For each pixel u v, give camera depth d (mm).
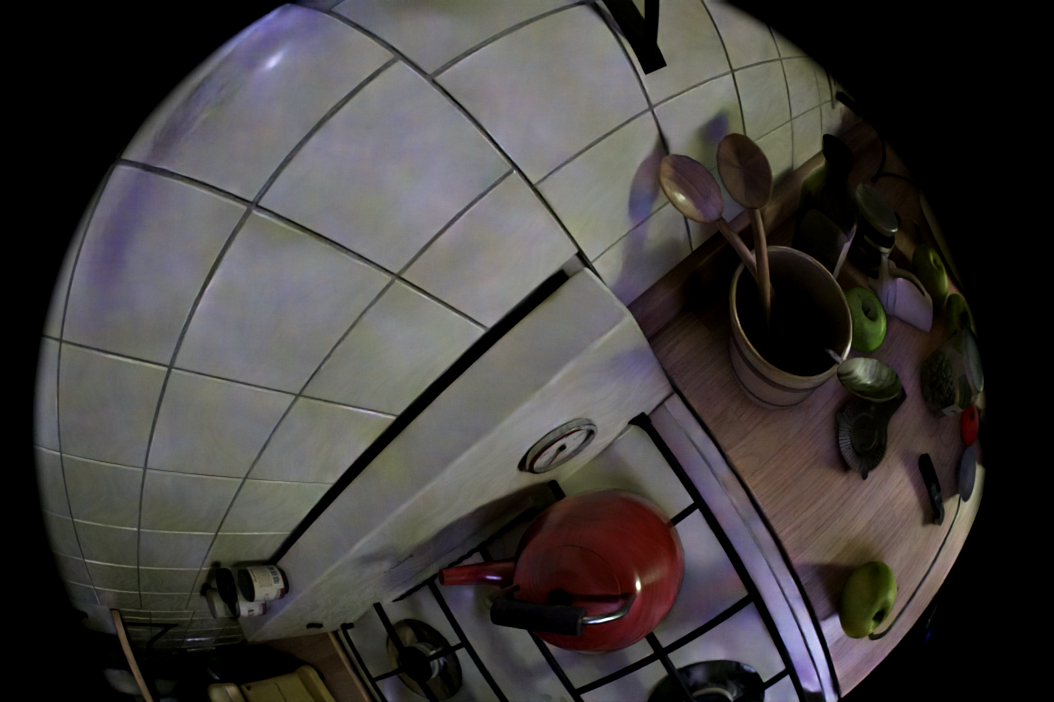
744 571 384
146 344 142
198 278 143
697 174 233
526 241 262
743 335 279
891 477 294
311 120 115
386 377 308
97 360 113
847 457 329
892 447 298
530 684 517
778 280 315
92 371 113
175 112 51
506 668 538
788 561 383
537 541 384
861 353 332
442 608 562
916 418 274
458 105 149
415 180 179
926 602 196
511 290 301
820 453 358
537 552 378
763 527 398
